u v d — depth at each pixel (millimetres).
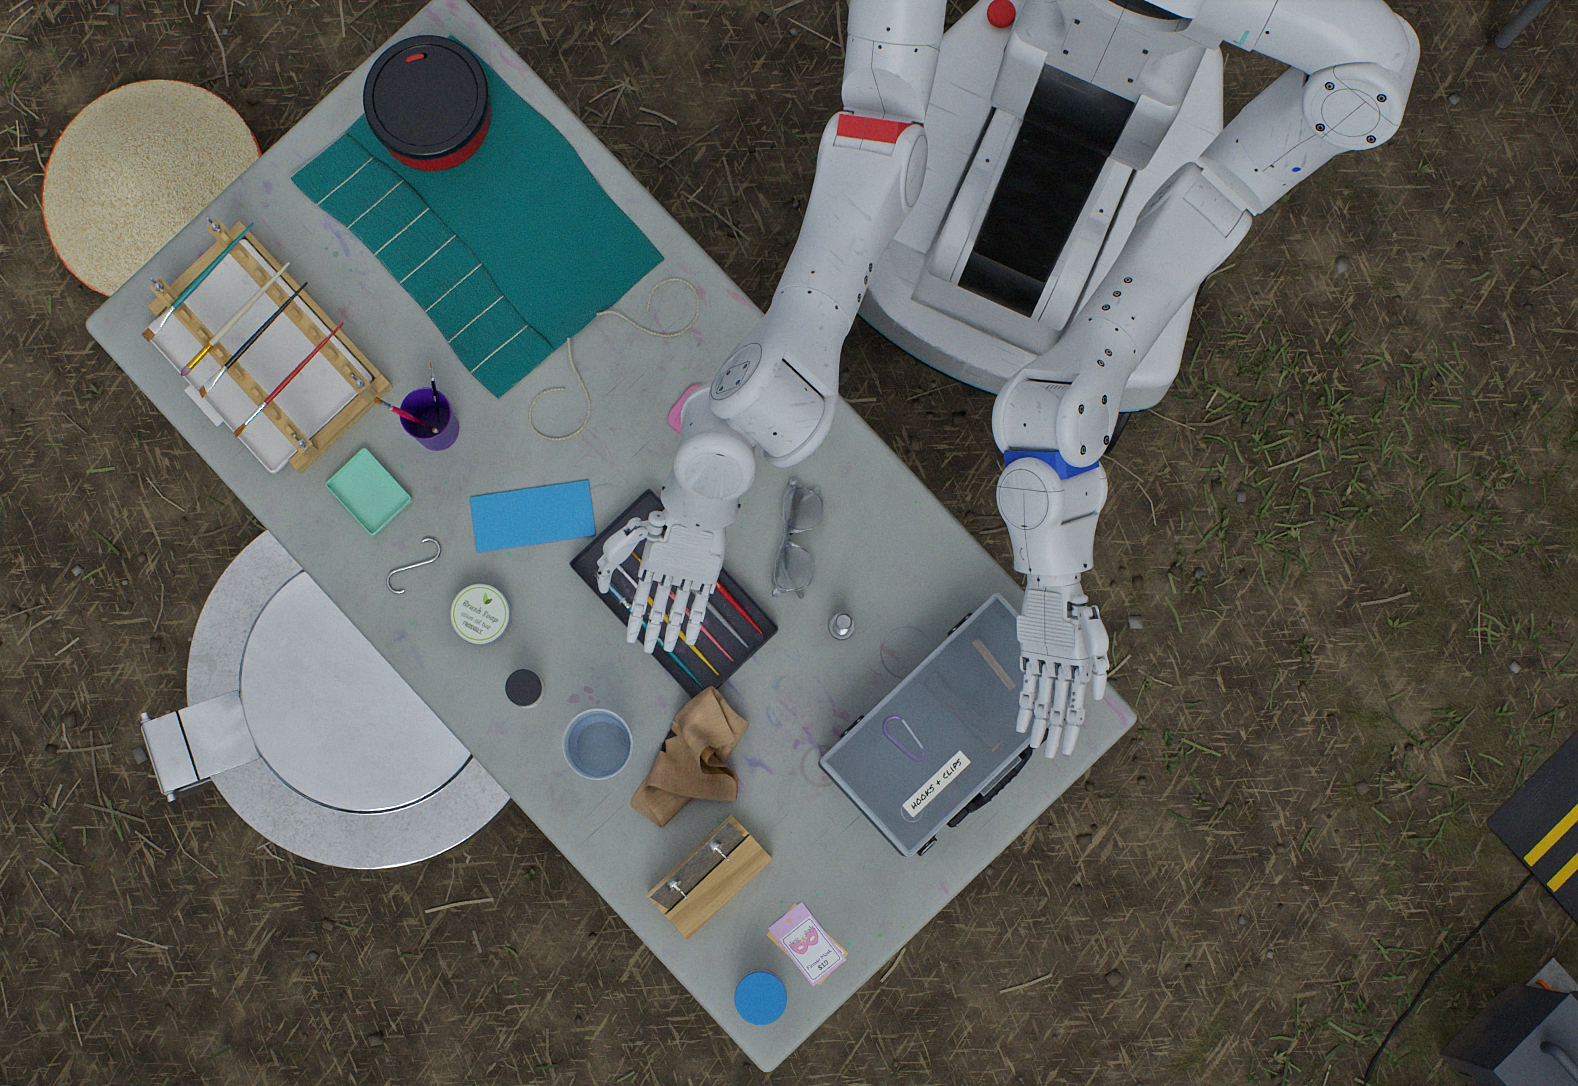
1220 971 3062
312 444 2291
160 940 3060
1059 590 1979
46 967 3058
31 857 3065
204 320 2343
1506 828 3066
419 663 2337
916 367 3096
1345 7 1754
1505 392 3099
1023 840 3069
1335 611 3085
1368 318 3104
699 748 2271
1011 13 2719
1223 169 1981
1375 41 1765
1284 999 3060
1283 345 3102
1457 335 3103
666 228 2358
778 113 3115
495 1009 3057
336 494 2342
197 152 2973
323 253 2356
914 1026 3057
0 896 3062
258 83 3116
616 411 2349
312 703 2445
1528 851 3059
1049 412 1909
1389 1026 3059
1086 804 3072
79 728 3073
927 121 2730
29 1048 3053
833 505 2345
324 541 2342
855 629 2339
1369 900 3067
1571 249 3109
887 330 2835
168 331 2342
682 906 2293
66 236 3006
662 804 2309
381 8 3121
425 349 2352
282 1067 3053
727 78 3117
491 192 2359
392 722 2444
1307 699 3079
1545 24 3124
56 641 3079
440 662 2337
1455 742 3077
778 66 3118
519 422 2349
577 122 2365
